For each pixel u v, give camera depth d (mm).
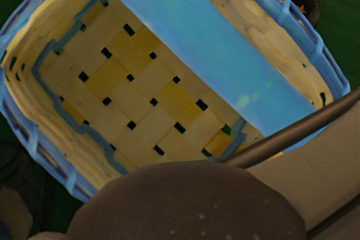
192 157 376
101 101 367
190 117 384
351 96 57
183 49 157
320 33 424
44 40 323
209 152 382
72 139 310
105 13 375
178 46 157
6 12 360
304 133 51
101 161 323
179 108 383
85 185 251
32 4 257
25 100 281
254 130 365
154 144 372
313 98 326
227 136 385
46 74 356
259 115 163
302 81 325
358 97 57
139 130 371
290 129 51
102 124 360
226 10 331
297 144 165
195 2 160
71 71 364
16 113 246
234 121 389
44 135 258
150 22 155
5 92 249
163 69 385
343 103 55
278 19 302
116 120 367
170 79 385
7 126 352
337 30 428
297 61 321
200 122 385
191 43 158
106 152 346
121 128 366
